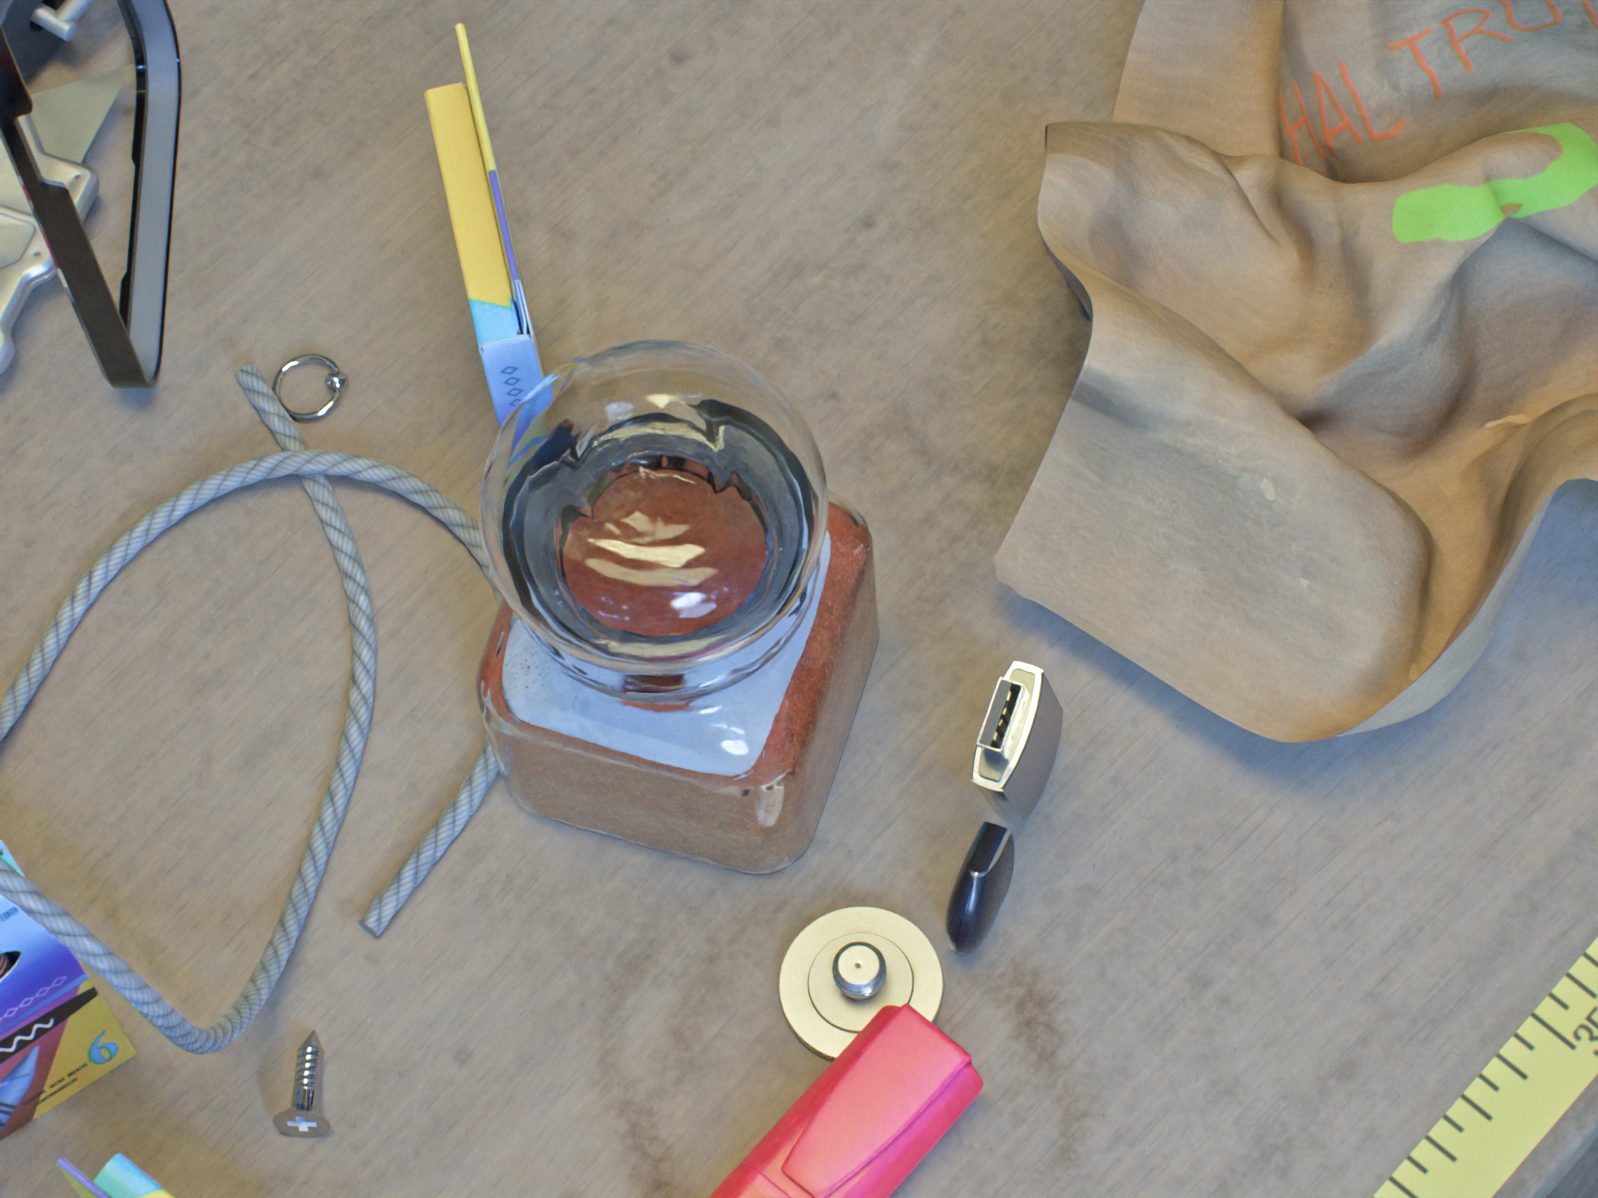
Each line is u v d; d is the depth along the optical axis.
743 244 0.799
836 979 0.725
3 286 0.788
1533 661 0.755
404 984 0.740
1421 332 0.737
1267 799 0.747
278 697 0.764
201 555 0.777
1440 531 0.761
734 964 0.739
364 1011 0.738
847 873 0.745
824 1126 0.707
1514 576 0.713
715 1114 0.727
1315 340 0.749
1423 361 0.743
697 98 0.813
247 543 0.777
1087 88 0.810
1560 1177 0.727
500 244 0.700
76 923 0.644
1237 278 0.760
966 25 0.817
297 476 0.783
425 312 0.796
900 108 0.810
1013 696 0.693
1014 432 0.779
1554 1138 0.718
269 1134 0.729
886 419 0.782
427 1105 0.730
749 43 0.817
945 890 0.743
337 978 0.741
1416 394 0.752
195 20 0.826
